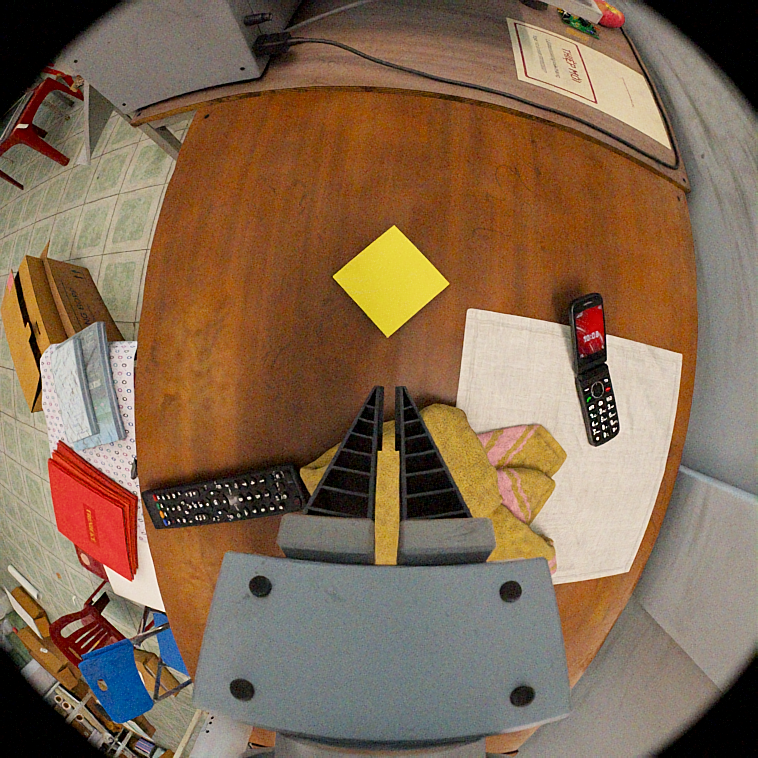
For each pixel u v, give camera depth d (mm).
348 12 282
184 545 325
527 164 288
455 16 281
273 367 308
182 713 1265
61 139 939
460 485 264
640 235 292
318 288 301
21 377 685
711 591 202
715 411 305
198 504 299
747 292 237
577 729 312
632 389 305
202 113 282
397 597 72
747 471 225
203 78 260
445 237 297
